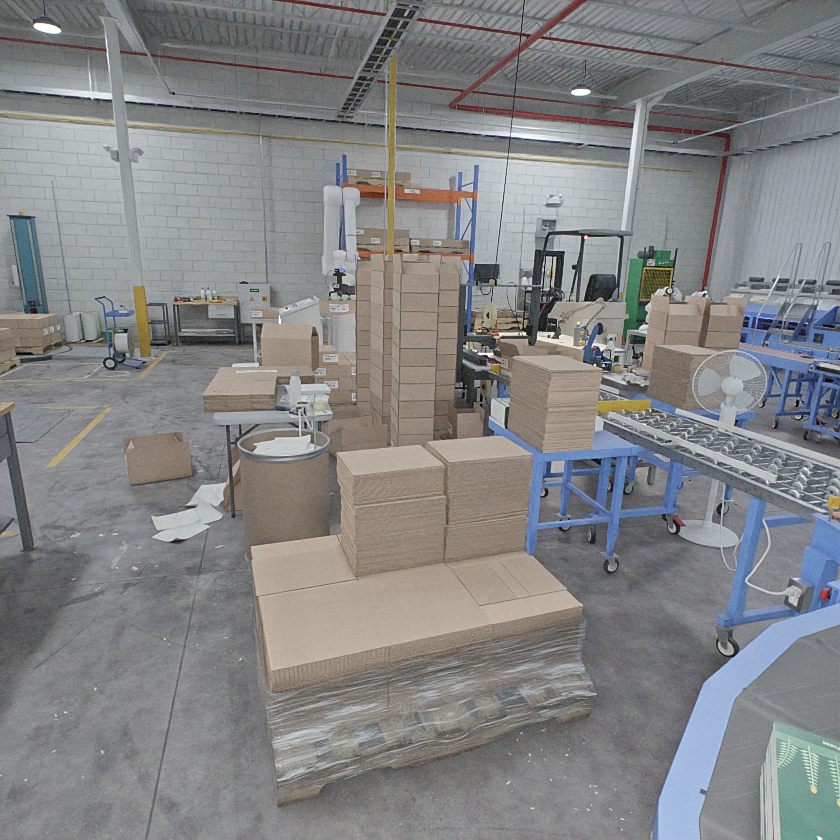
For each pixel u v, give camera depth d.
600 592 3.095
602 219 13.245
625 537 3.736
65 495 4.125
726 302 5.391
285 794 1.824
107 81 10.067
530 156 12.398
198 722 2.154
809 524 4.011
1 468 4.598
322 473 3.163
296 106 10.416
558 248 13.161
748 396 3.618
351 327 7.607
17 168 10.076
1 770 1.931
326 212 6.821
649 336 5.458
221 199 11.057
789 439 6.046
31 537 3.360
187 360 9.561
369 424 5.381
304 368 4.844
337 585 2.297
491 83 10.694
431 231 12.289
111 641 2.589
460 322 5.667
